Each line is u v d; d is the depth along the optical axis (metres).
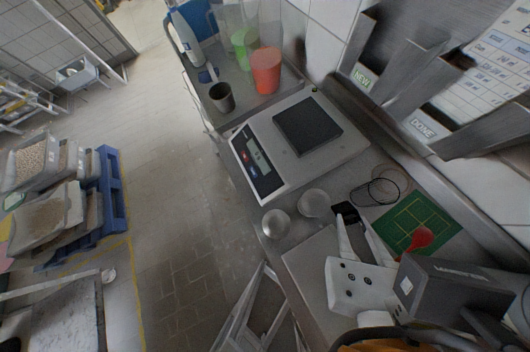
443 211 0.349
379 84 0.311
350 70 0.355
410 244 0.339
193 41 0.628
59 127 2.135
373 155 0.421
